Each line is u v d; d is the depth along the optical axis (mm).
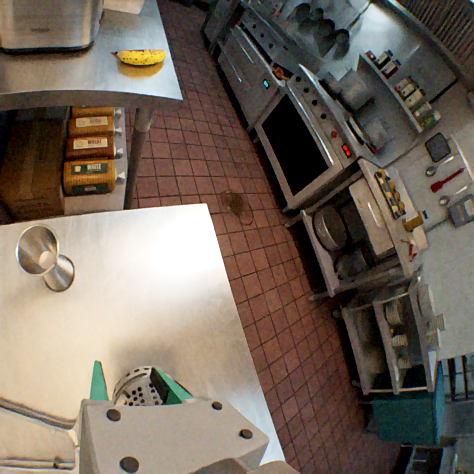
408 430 1023
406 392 1191
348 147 1249
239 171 1836
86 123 818
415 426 978
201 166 1620
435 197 1252
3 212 484
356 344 1559
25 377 143
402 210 1330
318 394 1369
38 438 119
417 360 1324
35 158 564
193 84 2032
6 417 106
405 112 1202
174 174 1454
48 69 272
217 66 2516
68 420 152
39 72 258
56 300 202
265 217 1785
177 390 121
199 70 2227
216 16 2248
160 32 530
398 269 1061
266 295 1480
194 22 2951
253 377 302
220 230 1484
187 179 1499
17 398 126
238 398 276
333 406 1394
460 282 1081
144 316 259
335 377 1528
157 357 246
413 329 1445
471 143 903
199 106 1920
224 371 284
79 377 183
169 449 56
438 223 1228
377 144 1405
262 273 1537
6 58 215
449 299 1162
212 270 342
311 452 1120
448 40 748
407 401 1098
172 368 250
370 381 1496
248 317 1334
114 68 367
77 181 729
